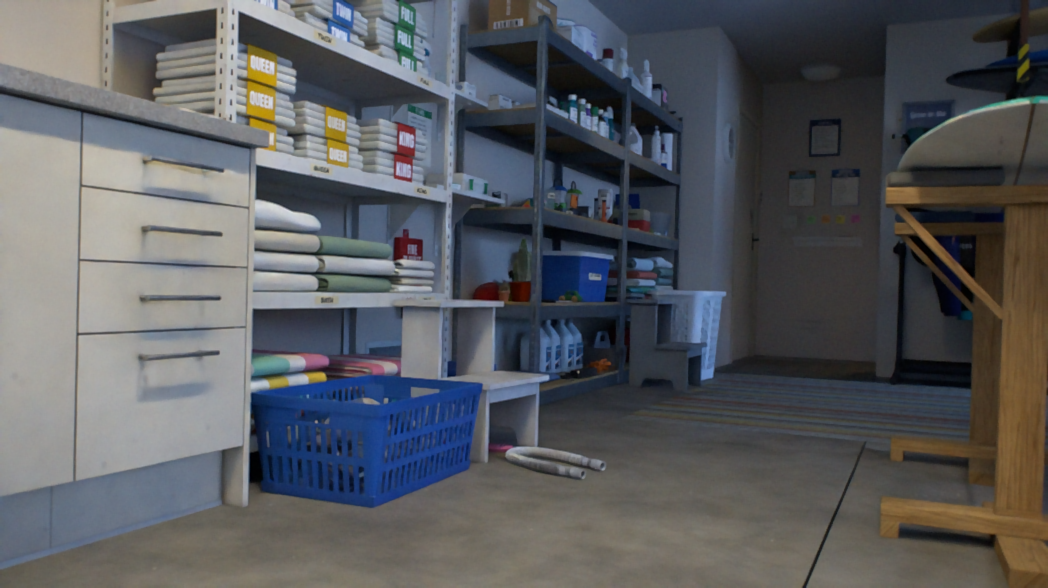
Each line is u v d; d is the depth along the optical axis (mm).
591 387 4621
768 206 7716
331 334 3299
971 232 2794
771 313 7704
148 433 1818
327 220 3257
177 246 1873
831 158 7489
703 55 6133
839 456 2955
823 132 7506
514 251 4739
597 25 5799
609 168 5719
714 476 2578
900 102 5928
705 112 6126
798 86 7607
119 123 1730
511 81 4642
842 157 7451
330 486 2275
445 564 1696
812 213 7556
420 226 3854
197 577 1584
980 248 2805
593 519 2058
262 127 2380
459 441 2492
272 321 2999
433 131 3930
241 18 2358
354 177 2647
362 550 1771
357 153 2953
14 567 1611
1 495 1531
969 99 5748
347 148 2733
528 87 4839
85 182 1664
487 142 4412
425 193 3015
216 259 1977
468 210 4101
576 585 1597
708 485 2455
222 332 2000
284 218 2405
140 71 2469
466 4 4172
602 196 5232
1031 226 1878
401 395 2697
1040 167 1879
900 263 5544
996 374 2783
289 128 2572
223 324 2003
